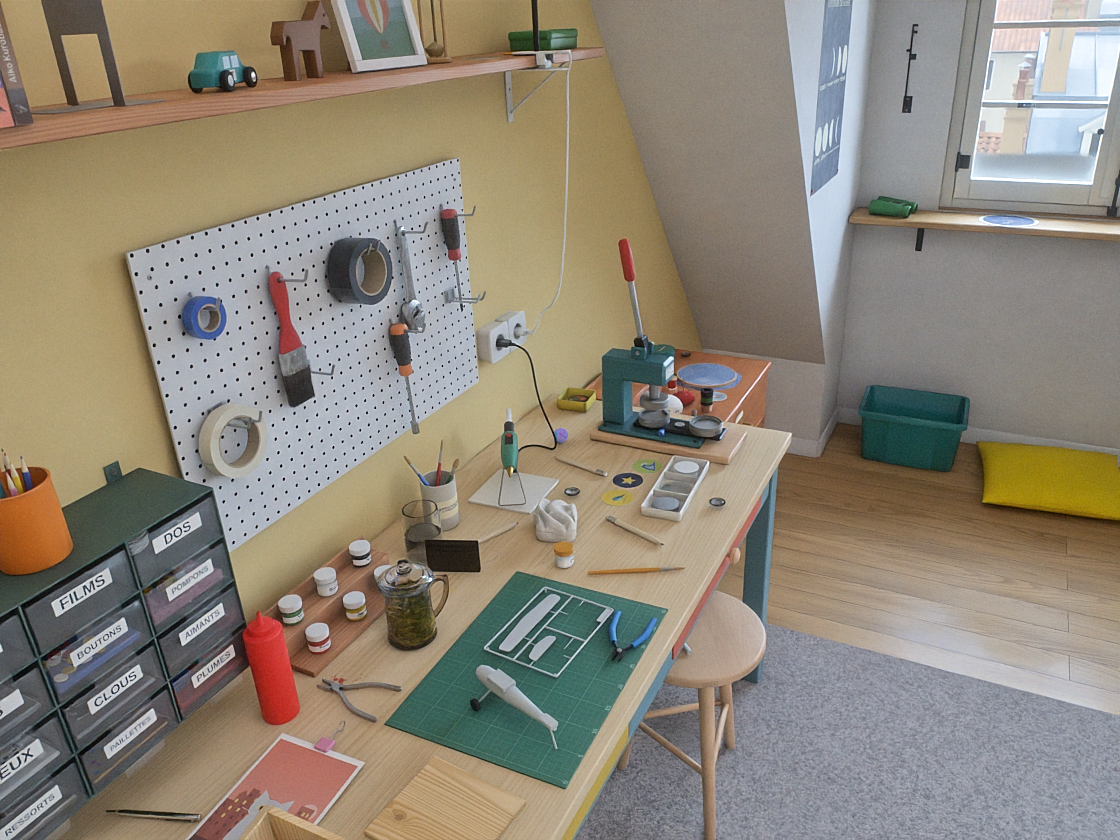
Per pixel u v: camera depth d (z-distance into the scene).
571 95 2.215
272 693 1.272
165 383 1.225
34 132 0.833
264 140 1.344
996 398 3.484
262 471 1.422
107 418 1.177
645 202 2.774
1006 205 3.222
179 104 0.972
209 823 1.139
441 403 1.865
